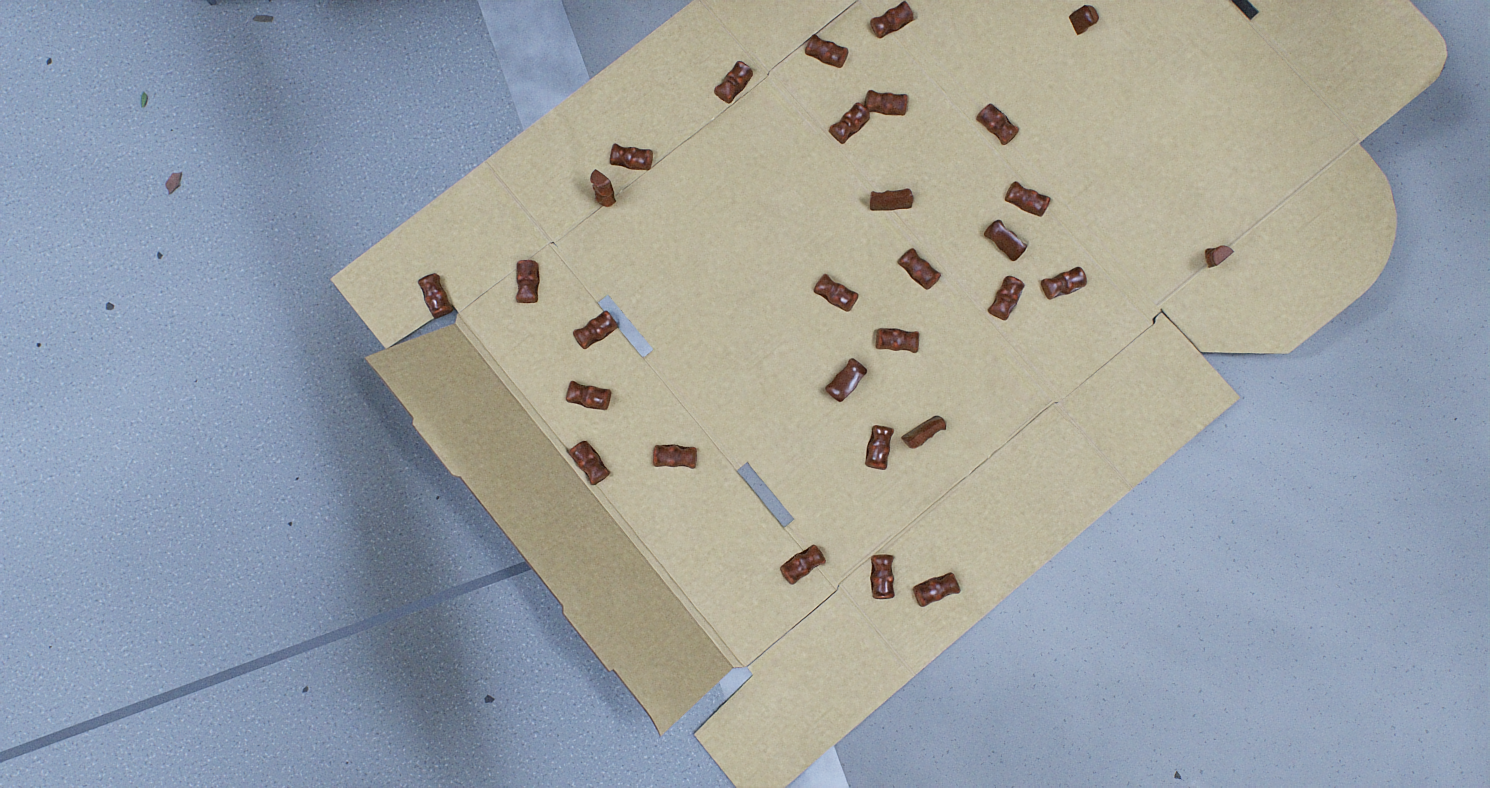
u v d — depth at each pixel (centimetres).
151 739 65.4
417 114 70.6
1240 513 67.3
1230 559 66.9
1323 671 66.0
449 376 65.5
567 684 65.8
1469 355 68.6
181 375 68.3
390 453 67.7
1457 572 66.8
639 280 68.9
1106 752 65.3
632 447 67.4
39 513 67.1
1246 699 65.8
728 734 65.1
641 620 63.4
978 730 65.5
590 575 63.1
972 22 70.1
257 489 67.4
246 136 70.4
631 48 70.9
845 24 71.1
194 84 70.8
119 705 65.6
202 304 68.9
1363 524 67.2
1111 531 67.1
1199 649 66.2
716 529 66.7
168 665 65.9
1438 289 69.2
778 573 66.4
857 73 70.6
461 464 62.4
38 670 65.9
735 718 65.2
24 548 66.9
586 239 69.2
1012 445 67.5
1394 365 68.5
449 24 71.4
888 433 66.8
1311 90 66.9
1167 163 68.2
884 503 67.0
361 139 70.4
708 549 66.6
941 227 69.3
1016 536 66.7
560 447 67.2
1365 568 66.8
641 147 70.0
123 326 68.7
